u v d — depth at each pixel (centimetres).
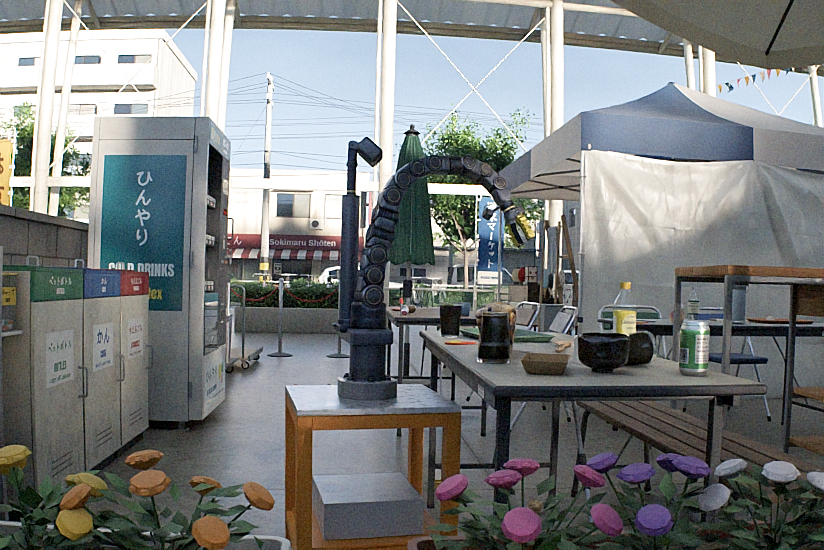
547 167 611.8
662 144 526.1
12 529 76.4
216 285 431.1
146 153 381.5
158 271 383.4
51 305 238.1
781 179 535.5
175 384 385.3
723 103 642.7
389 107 1203.4
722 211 529.8
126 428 326.2
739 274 231.9
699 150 529.3
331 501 174.8
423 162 191.6
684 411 482.2
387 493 183.3
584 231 521.7
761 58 366.4
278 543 79.0
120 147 380.1
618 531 61.4
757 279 231.9
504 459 143.7
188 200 384.3
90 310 277.7
